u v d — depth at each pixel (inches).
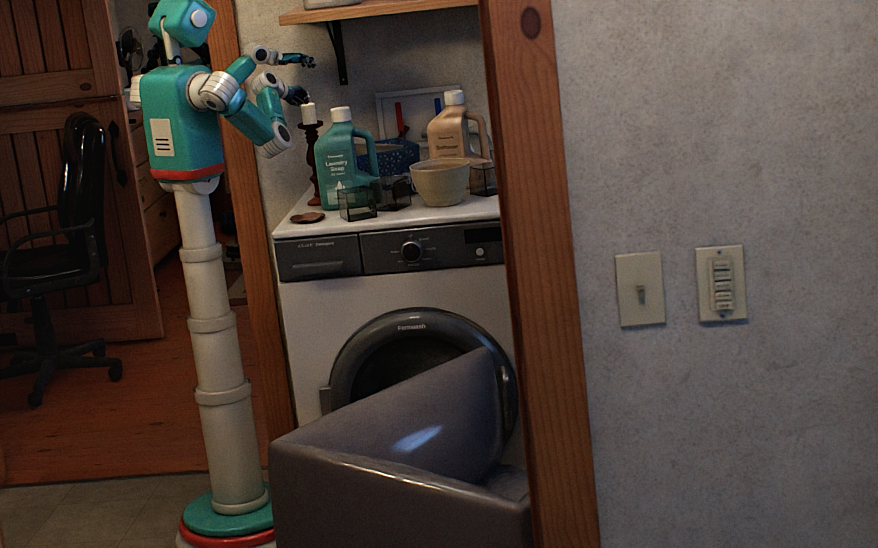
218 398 154.53
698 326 85.04
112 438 204.58
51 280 221.99
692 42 80.78
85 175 221.34
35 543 171.56
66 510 180.48
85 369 239.19
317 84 170.83
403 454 118.98
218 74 145.34
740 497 87.61
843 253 83.15
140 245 246.67
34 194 246.90
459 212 144.44
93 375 235.37
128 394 223.46
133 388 226.14
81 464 195.80
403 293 145.99
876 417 85.54
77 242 224.17
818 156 81.82
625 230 83.91
